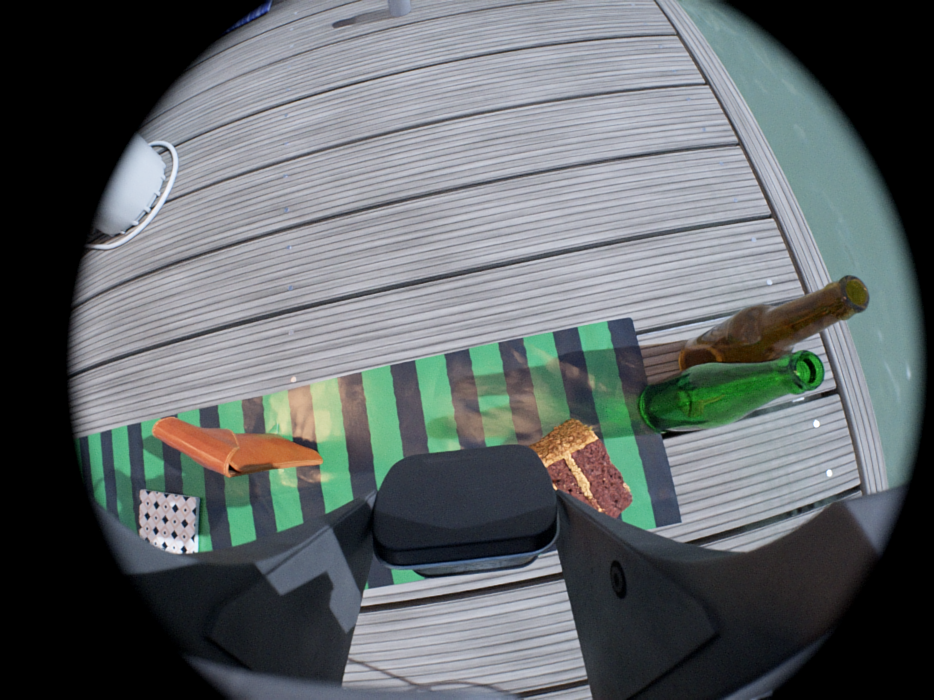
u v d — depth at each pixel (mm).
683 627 55
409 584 402
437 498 124
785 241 468
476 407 437
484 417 434
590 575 97
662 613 61
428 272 474
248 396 452
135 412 455
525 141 509
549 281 464
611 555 84
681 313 449
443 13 574
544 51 544
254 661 52
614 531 87
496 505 119
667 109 513
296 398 448
